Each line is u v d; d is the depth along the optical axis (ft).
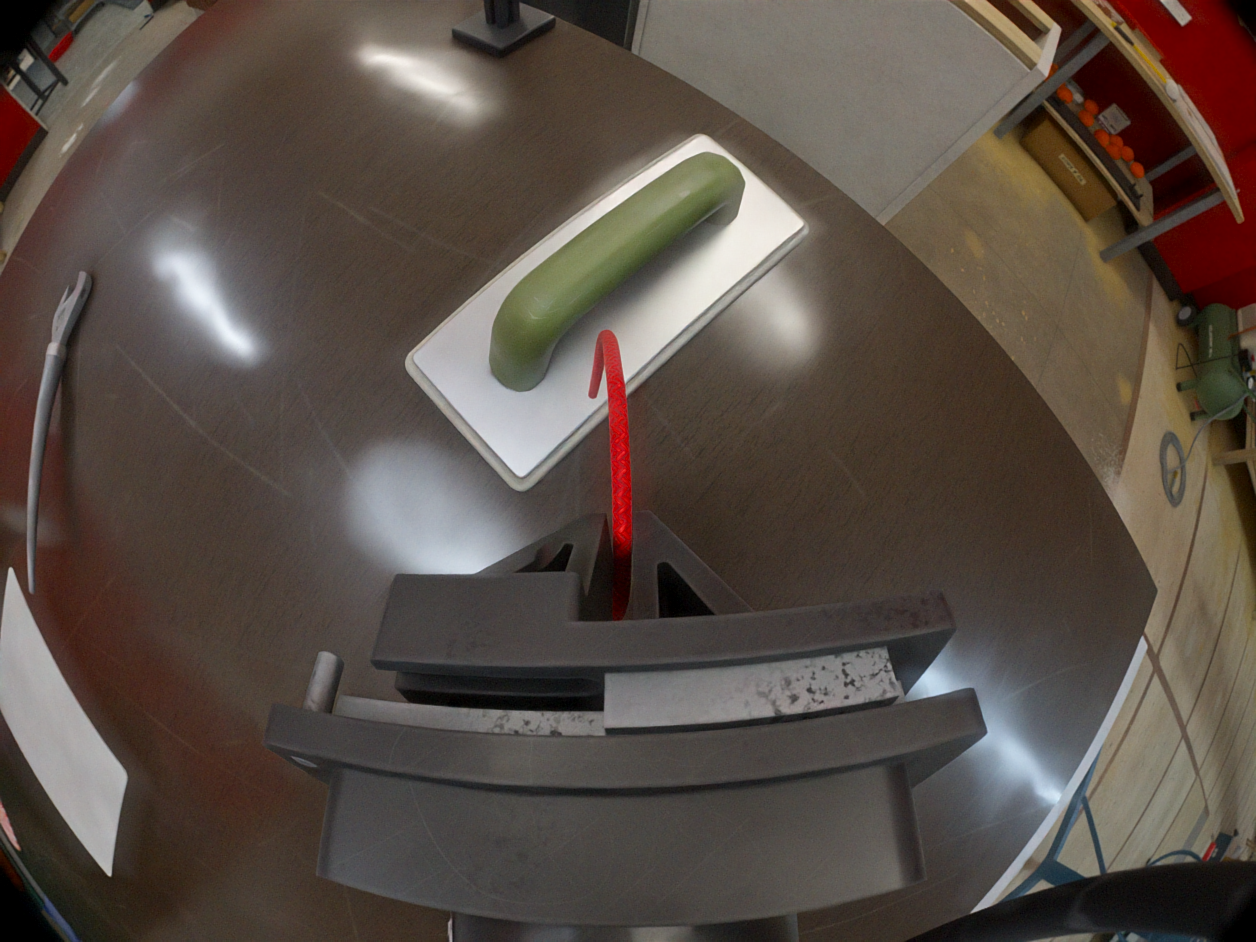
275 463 0.849
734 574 0.931
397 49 0.959
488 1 0.867
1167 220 3.273
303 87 0.921
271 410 0.856
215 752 0.760
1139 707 4.149
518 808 0.182
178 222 0.851
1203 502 4.662
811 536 0.954
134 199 0.831
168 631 0.774
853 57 1.839
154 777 0.711
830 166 2.625
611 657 0.222
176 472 0.813
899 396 1.006
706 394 0.956
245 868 0.723
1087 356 4.388
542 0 2.464
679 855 0.165
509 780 0.181
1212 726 4.537
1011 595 1.002
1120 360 4.501
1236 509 4.931
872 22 1.578
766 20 1.929
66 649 0.696
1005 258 4.327
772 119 2.580
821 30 1.799
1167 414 4.608
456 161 0.945
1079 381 4.323
